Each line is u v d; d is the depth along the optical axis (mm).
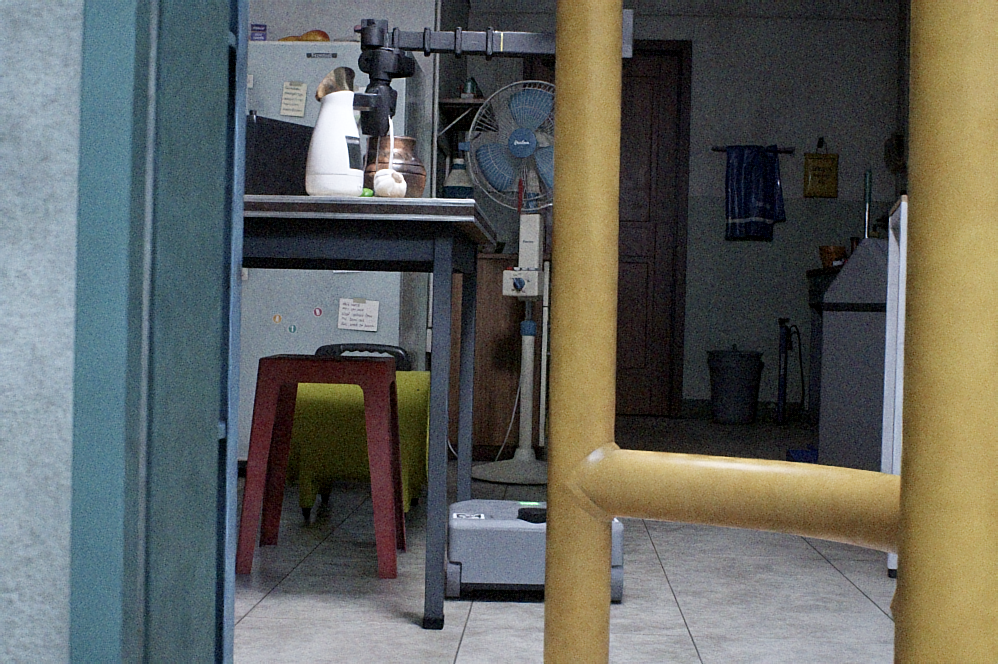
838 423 4437
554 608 1540
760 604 2552
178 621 685
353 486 4106
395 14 4728
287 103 4110
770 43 7190
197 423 712
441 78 5056
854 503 1328
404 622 2331
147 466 635
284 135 2518
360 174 2321
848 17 7141
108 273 589
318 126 2311
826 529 1367
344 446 3463
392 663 2056
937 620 852
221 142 744
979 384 839
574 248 1518
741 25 7199
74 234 638
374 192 2524
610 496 1502
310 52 4104
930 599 854
